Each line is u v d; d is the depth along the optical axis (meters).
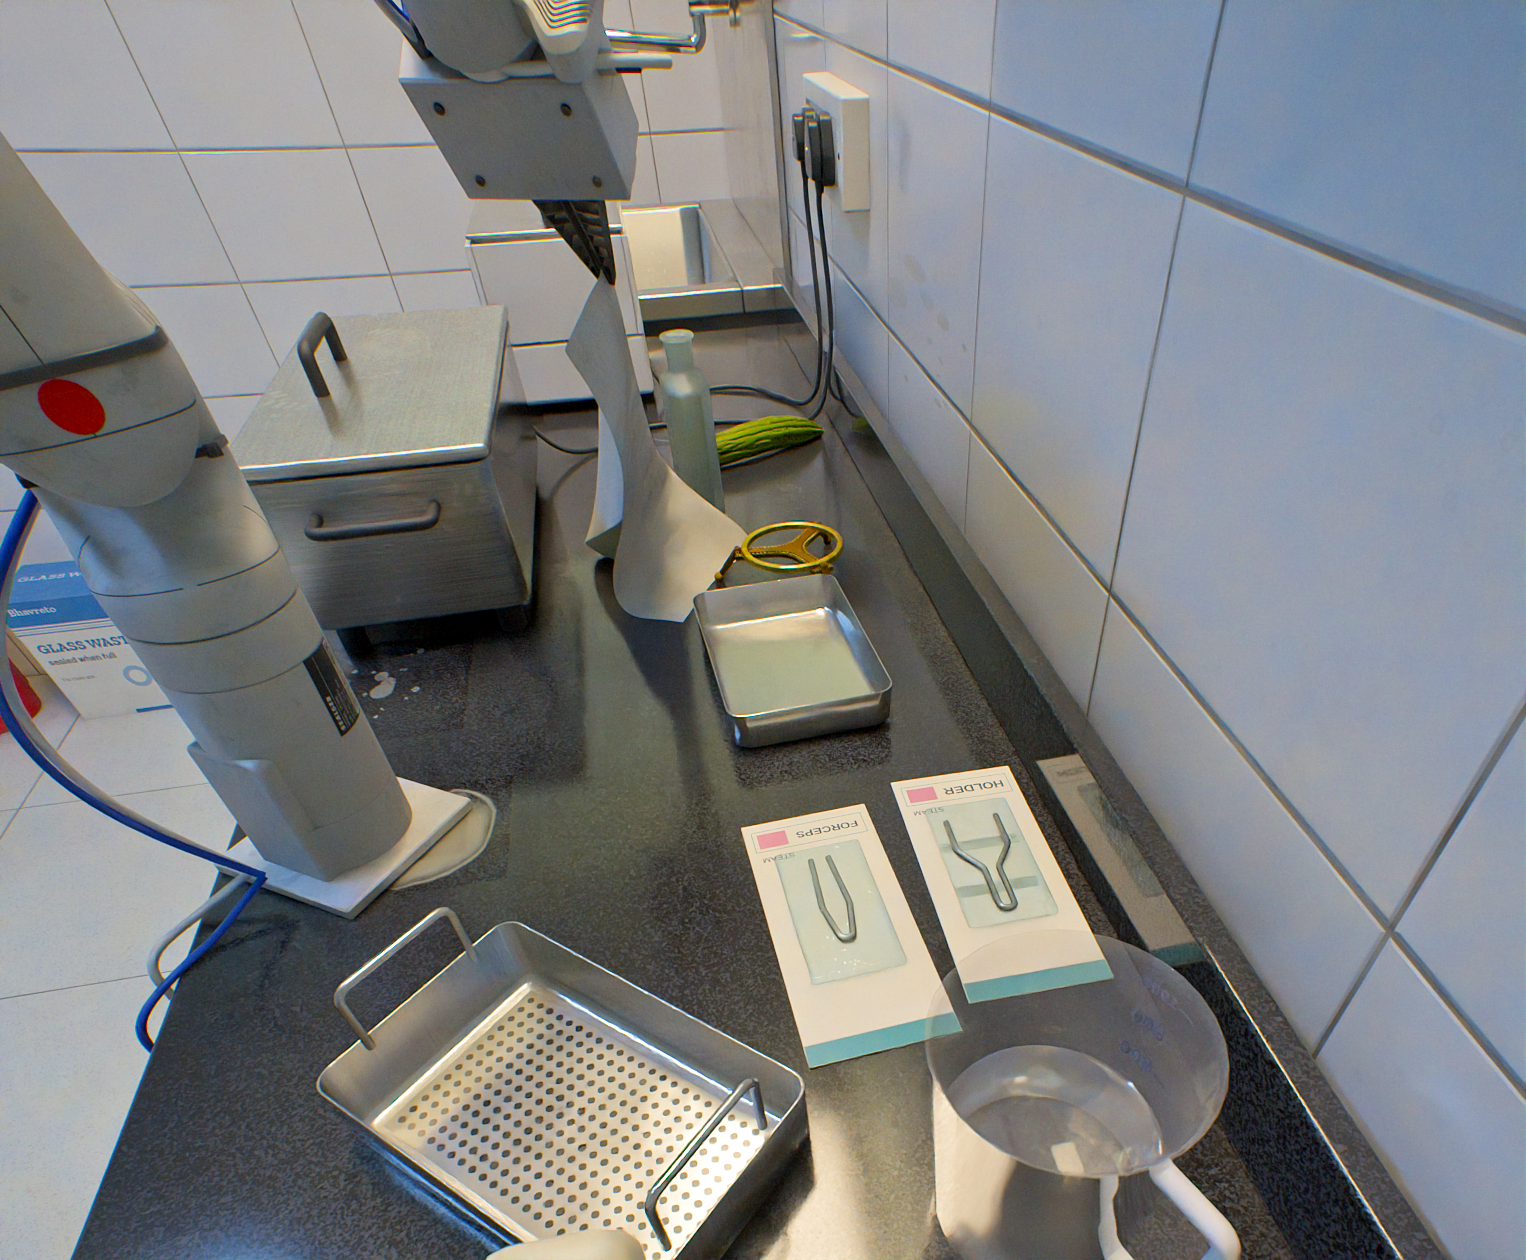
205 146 1.803
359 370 0.833
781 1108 0.487
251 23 1.708
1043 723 0.629
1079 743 0.582
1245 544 0.433
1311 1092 0.406
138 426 0.414
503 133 0.577
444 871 0.628
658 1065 0.513
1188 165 0.426
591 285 1.126
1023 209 0.604
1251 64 0.377
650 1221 0.371
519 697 0.769
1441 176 0.301
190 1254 0.448
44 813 2.045
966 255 0.717
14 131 1.751
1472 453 0.304
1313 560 0.388
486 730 0.738
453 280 2.013
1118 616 0.574
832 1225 0.450
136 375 0.406
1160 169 0.448
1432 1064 0.371
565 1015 0.539
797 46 1.159
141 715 2.298
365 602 0.777
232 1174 0.477
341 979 0.565
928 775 0.683
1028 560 0.704
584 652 0.814
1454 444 0.310
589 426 1.190
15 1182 1.434
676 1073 0.510
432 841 0.642
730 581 0.895
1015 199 0.613
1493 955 0.331
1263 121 0.375
